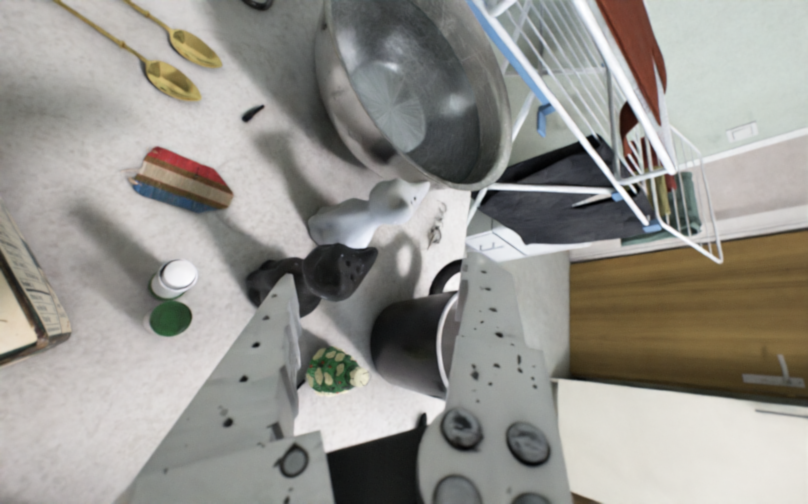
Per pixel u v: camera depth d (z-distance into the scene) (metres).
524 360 0.061
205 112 0.240
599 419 1.845
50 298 0.143
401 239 0.345
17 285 0.109
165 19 0.233
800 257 1.726
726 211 2.117
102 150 0.197
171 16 0.236
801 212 1.798
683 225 1.162
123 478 0.178
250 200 0.250
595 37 0.501
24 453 0.158
